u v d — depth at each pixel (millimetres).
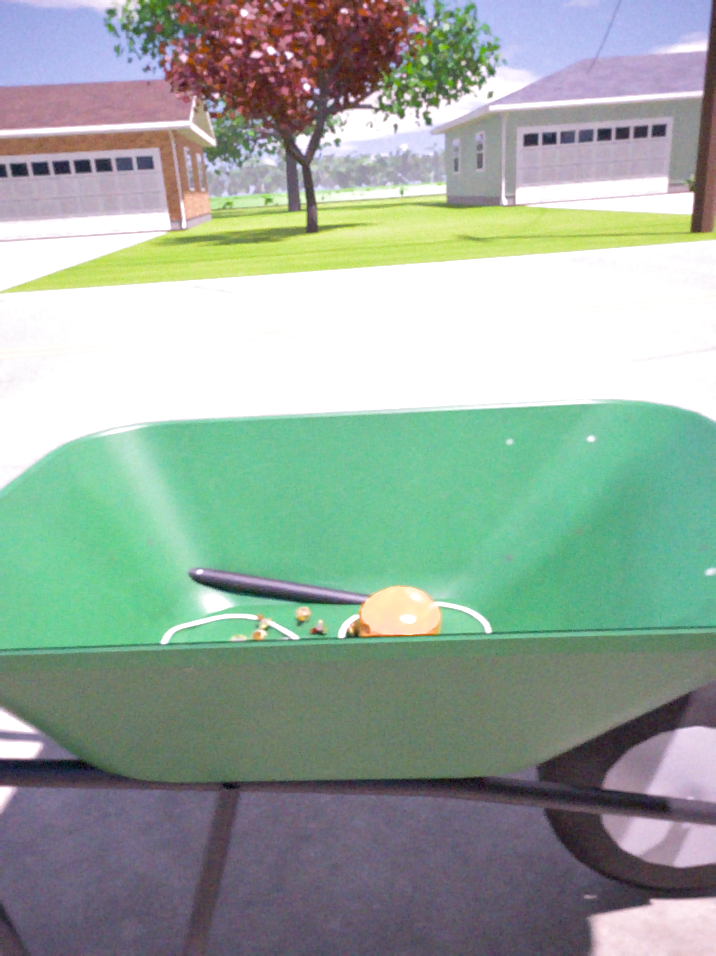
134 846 1105
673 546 824
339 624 1010
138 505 1070
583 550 956
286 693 605
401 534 1078
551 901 980
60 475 984
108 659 553
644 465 985
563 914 962
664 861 939
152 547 1061
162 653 549
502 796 769
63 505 956
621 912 960
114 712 629
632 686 591
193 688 602
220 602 1072
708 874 945
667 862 940
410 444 1081
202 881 748
